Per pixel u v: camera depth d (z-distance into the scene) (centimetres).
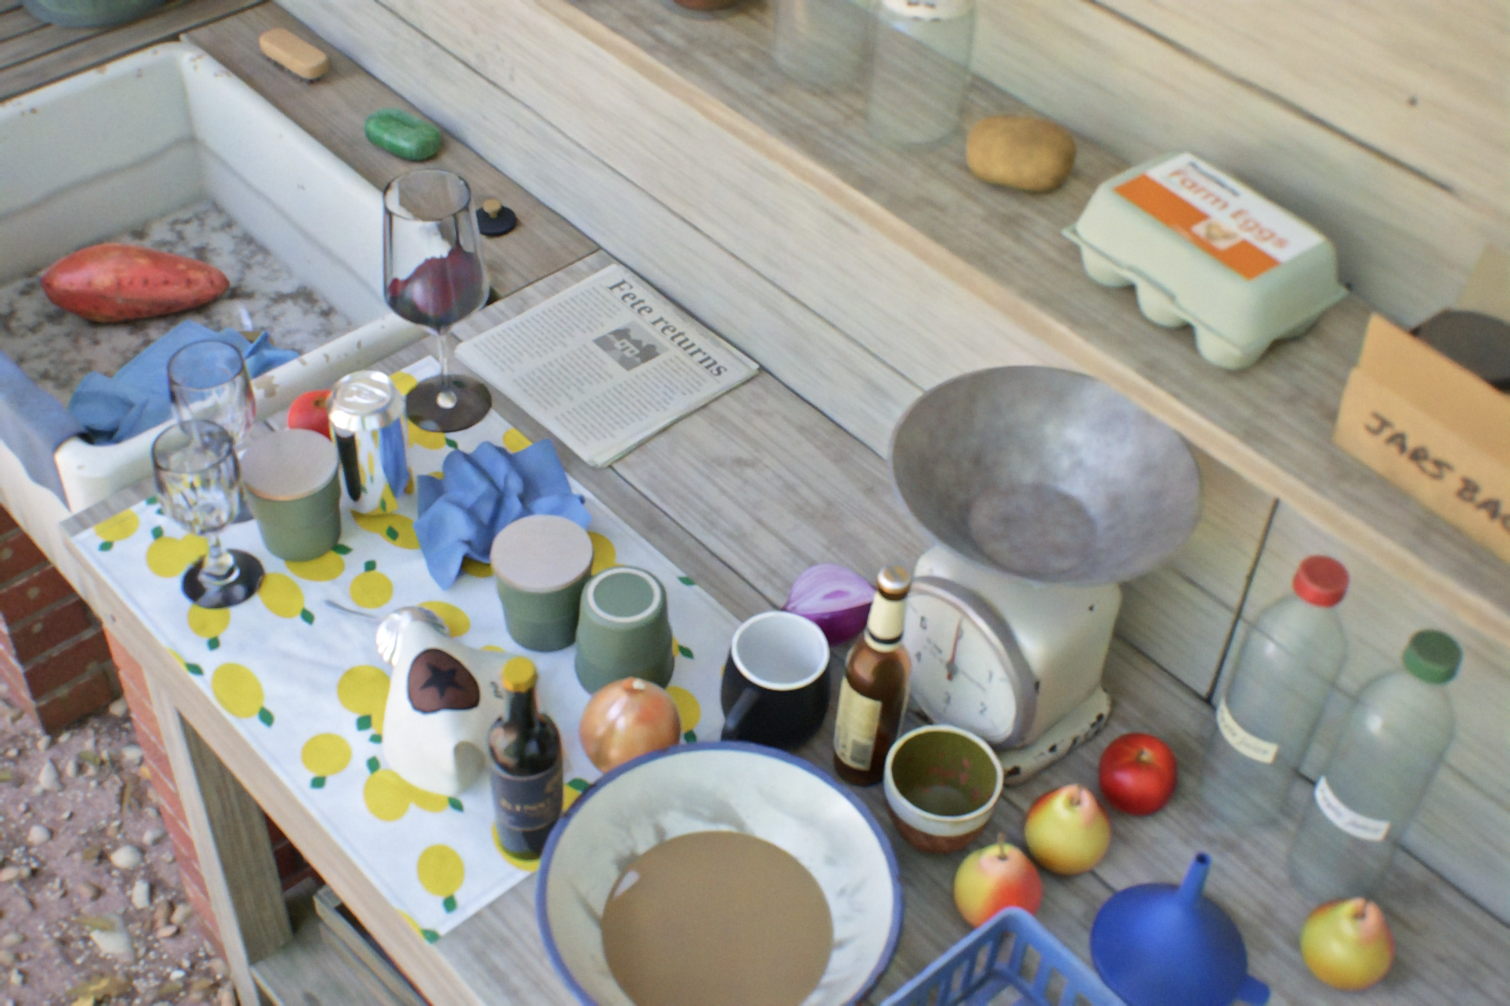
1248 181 127.3
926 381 165.1
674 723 142.9
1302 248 116.2
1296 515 138.4
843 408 176.6
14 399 171.5
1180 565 150.9
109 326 212.6
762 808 140.0
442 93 207.3
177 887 237.9
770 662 152.6
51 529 183.5
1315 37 117.8
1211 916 134.1
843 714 142.8
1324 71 118.5
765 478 172.2
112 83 211.4
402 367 181.0
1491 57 109.3
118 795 245.1
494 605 159.5
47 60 216.6
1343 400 111.5
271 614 157.8
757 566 164.2
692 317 188.3
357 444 159.3
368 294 206.2
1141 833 145.7
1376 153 118.9
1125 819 146.6
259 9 226.5
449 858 141.2
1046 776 149.2
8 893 236.4
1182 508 134.7
